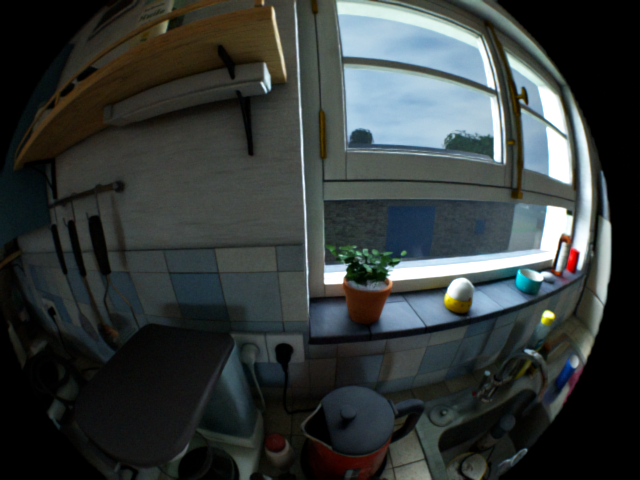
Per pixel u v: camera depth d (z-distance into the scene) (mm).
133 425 120
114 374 176
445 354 412
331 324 398
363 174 411
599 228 255
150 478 173
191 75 197
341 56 346
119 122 228
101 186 270
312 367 415
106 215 328
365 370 419
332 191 422
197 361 225
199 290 359
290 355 366
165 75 182
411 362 415
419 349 403
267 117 283
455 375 444
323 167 410
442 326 361
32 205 250
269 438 280
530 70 278
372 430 207
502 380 311
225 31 131
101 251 276
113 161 296
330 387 438
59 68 160
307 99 367
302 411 421
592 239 314
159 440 115
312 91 362
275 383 434
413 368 423
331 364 412
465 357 421
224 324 382
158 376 192
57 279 372
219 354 239
